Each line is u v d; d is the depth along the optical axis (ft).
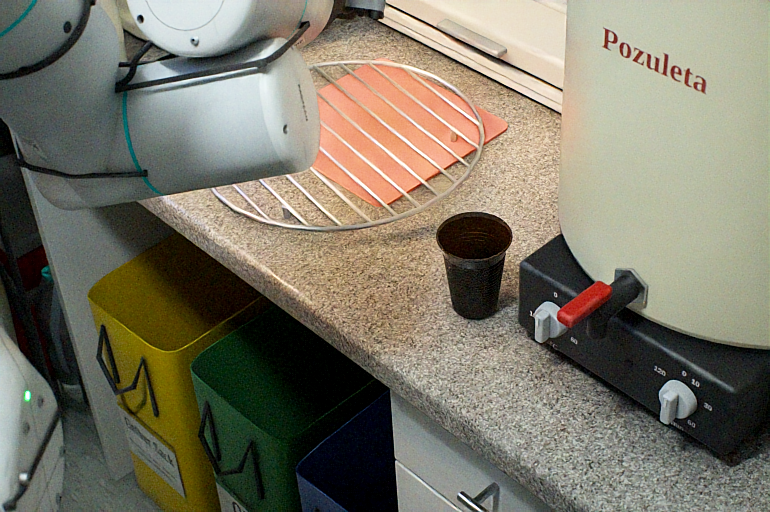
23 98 2.819
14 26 2.656
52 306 7.103
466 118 4.857
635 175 3.268
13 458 2.462
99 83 2.898
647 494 3.505
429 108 4.817
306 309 4.169
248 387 6.416
